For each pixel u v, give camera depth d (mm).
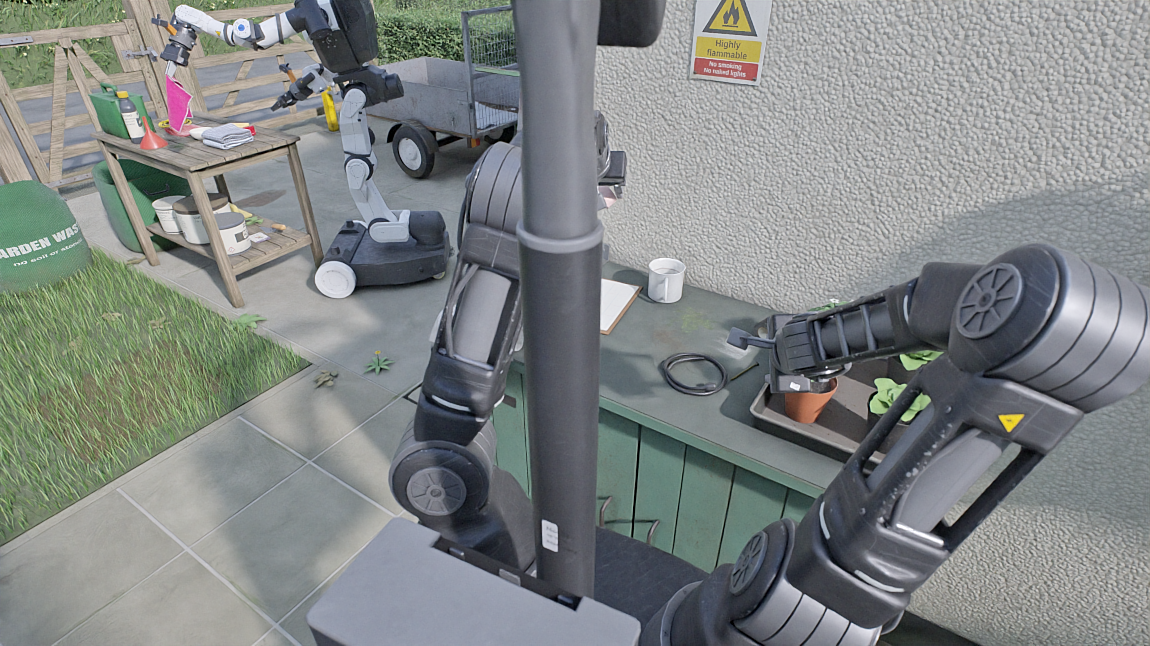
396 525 445
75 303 3205
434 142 4589
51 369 2727
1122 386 373
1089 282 368
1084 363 370
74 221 3365
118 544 1961
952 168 1099
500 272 610
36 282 3236
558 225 344
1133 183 972
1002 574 1409
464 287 667
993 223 1103
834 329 660
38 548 1948
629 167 1466
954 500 450
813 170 1234
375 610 389
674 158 1391
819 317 672
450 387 628
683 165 1386
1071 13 922
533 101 312
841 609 497
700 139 1336
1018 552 1363
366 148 3085
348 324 3047
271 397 2574
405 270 3280
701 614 597
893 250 1219
